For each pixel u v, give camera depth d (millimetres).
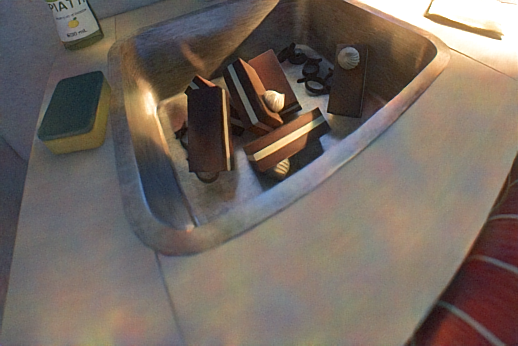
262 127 340
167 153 350
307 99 444
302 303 92
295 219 143
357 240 122
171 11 479
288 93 393
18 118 422
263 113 328
